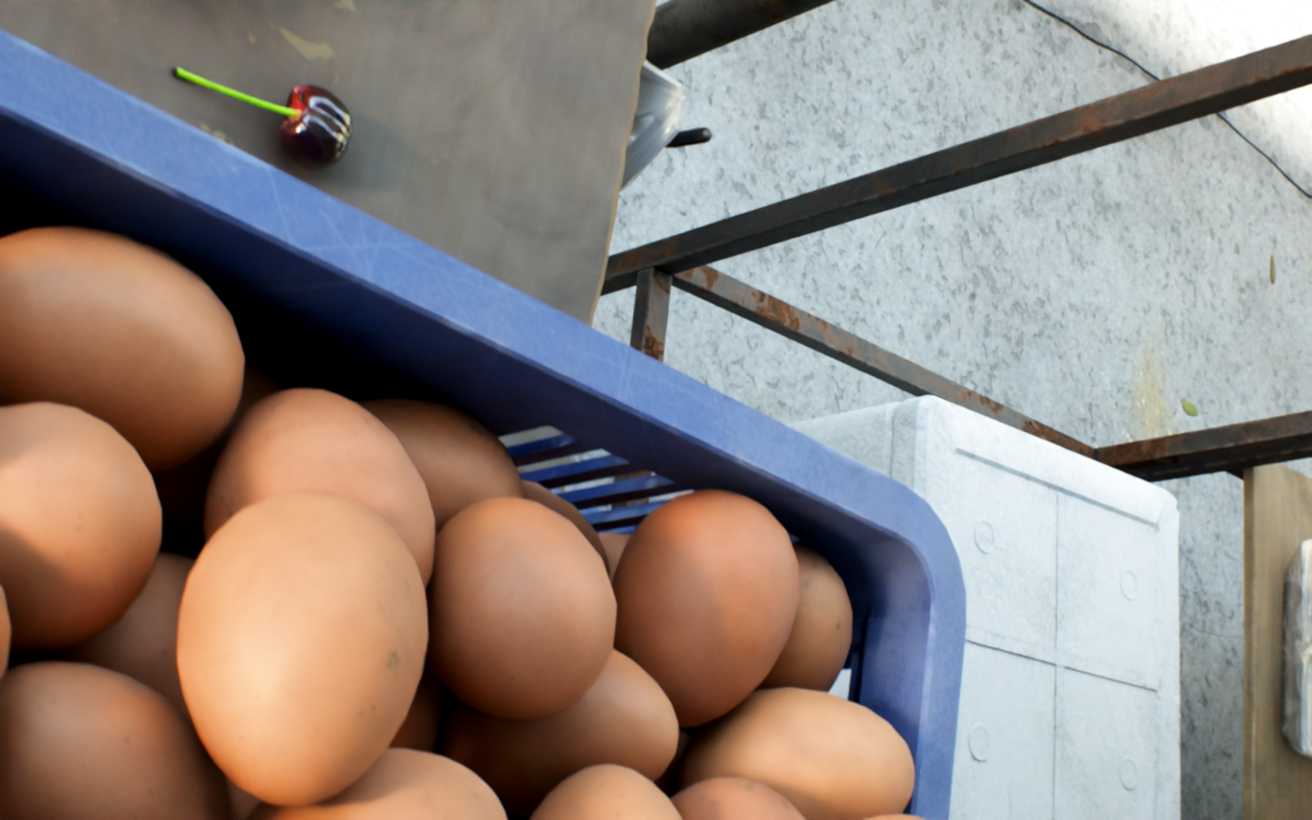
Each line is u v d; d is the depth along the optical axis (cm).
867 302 205.6
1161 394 246.2
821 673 47.2
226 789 32.4
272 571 30.6
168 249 37.2
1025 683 157.6
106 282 34.0
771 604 43.3
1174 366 250.0
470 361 40.6
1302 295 281.2
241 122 58.8
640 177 183.9
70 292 33.6
